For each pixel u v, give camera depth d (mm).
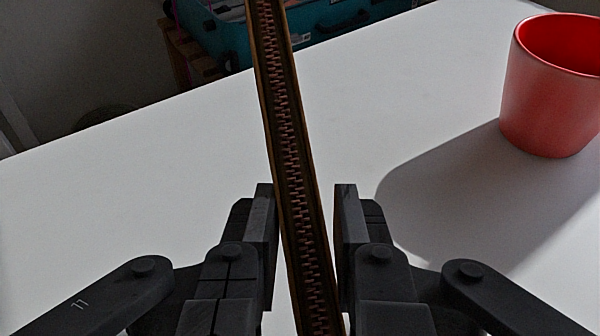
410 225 335
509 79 366
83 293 85
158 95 1432
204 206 357
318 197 124
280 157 128
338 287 117
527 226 330
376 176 374
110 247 330
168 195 367
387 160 388
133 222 347
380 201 354
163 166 393
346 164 386
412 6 1051
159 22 1107
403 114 435
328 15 927
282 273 309
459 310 86
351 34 558
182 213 352
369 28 568
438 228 332
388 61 508
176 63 1188
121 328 81
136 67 1331
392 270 91
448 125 420
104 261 321
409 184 366
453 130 414
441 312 88
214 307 74
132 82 1354
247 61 884
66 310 80
